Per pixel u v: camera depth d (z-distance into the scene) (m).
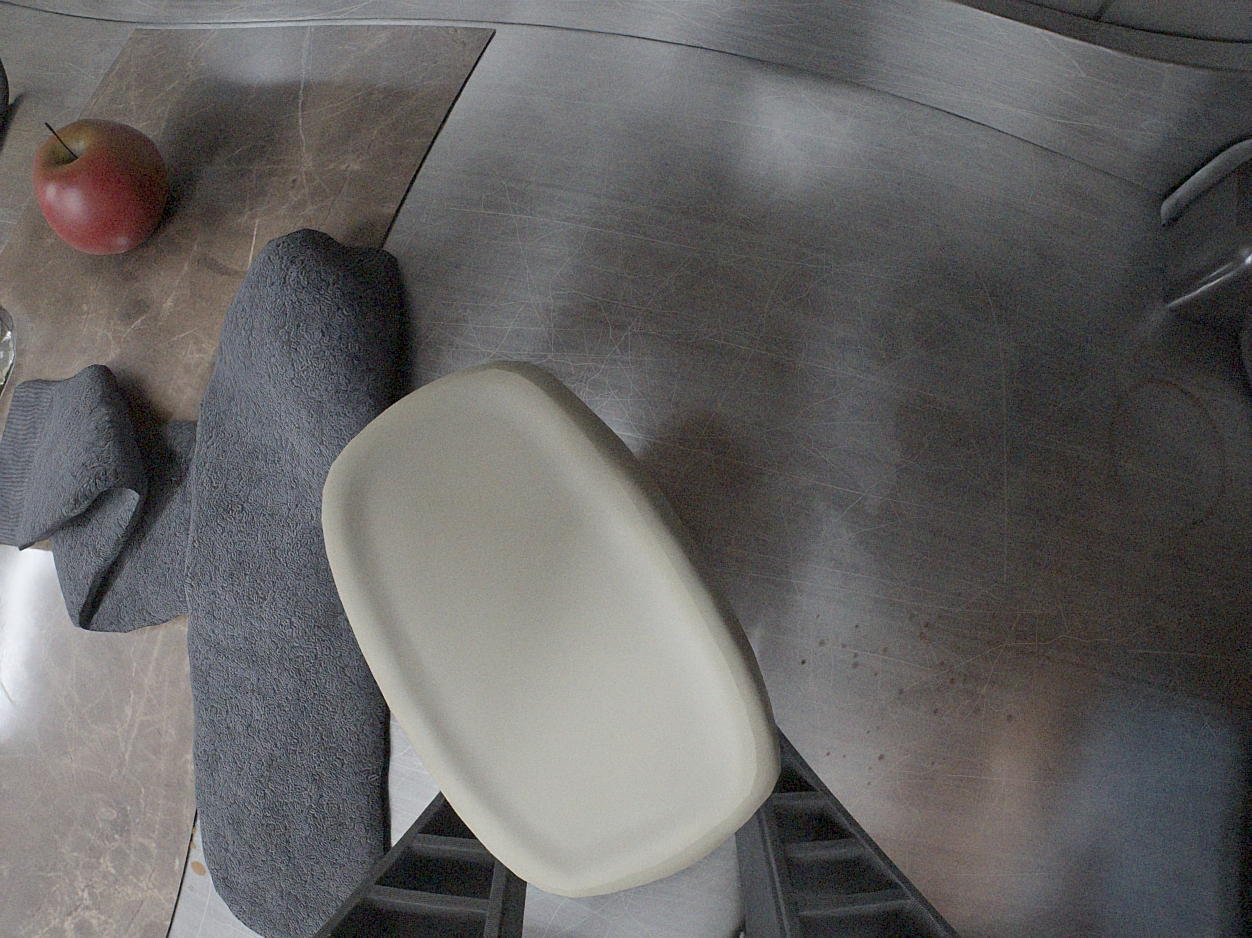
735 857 0.197
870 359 0.228
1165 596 0.199
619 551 0.078
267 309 0.209
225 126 0.283
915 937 0.091
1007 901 0.182
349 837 0.201
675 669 0.075
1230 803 0.181
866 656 0.207
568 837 0.071
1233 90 0.182
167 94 0.296
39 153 0.222
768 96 0.256
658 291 0.241
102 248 0.246
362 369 0.216
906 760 0.199
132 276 0.269
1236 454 0.206
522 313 0.244
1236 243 0.183
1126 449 0.212
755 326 0.234
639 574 0.077
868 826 0.195
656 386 0.233
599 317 0.240
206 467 0.226
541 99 0.265
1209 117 0.192
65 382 0.244
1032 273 0.230
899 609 0.210
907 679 0.204
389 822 0.209
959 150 0.244
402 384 0.242
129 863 0.210
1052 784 0.190
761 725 0.073
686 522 0.222
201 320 0.257
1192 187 0.210
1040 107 0.220
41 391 0.252
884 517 0.216
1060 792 0.189
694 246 0.243
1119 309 0.223
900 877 0.096
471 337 0.243
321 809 0.204
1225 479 0.204
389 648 0.077
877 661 0.207
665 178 0.251
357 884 0.197
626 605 0.077
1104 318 0.223
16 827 0.217
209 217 0.270
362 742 0.208
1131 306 0.223
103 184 0.225
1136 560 0.203
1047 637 0.202
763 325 0.234
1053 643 0.201
